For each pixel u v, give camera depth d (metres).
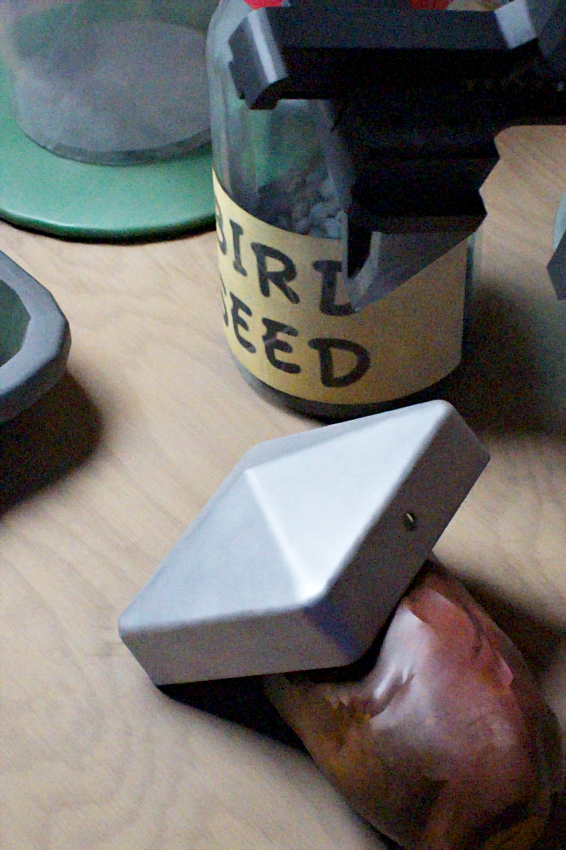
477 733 0.488
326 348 0.624
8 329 0.659
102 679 0.575
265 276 0.614
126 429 0.654
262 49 0.342
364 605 0.510
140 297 0.705
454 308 0.631
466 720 0.490
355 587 0.509
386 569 0.519
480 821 0.483
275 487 0.542
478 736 0.488
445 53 0.365
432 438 0.542
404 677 0.504
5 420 0.619
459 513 0.620
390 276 0.404
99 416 0.659
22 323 0.644
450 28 0.358
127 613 0.561
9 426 0.657
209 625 0.531
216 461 0.641
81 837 0.535
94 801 0.543
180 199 0.731
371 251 0.397
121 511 0.626
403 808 0.495
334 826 0.534
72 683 0.574
